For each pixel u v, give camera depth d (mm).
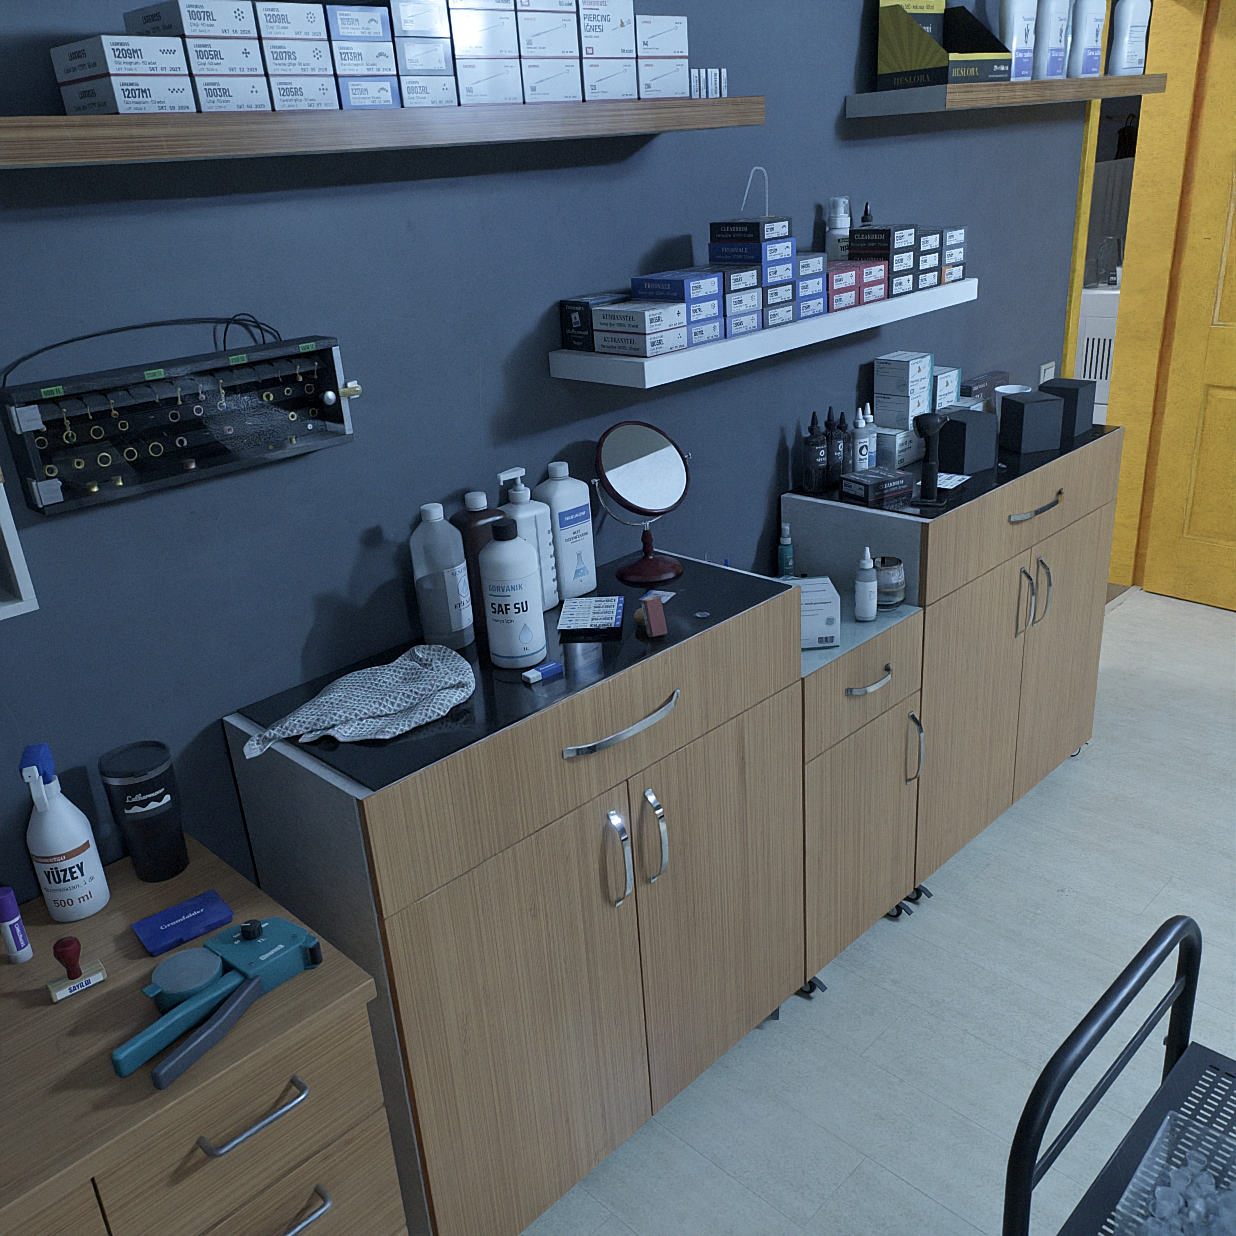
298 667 1768
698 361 1913
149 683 1603
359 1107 1389
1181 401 3984
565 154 1909
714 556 2441
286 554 1708
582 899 1772
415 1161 1679
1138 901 2623
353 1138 1394
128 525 1531
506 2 1513
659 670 1777
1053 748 3013
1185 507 4087
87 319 1437
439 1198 1695
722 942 2087
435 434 1850
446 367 1836
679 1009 2036
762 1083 2190
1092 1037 941
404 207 1716
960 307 2921
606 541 2193
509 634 1716
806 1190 1966
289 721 1587
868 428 2677
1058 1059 919
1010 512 2516
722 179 2191
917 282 2361
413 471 1836
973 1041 2256
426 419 1831
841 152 2430
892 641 2278
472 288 1837
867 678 2241
